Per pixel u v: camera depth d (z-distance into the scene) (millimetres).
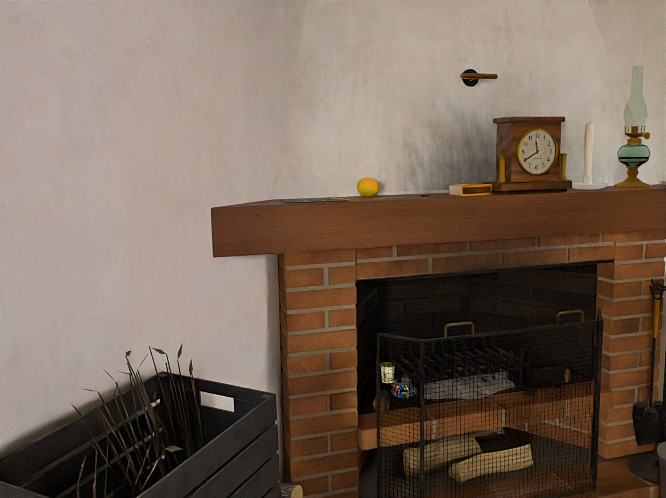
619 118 2396
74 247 1331
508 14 2318
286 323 1964
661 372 2492
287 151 2006
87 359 1376
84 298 1360
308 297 1972
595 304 2424
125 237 1454
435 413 2176
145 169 1499
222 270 1776
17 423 1234
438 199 1913
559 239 2217
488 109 2238
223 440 1215
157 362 1567
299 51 2065
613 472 2324
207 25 1670
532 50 2326
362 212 1846
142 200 1495
